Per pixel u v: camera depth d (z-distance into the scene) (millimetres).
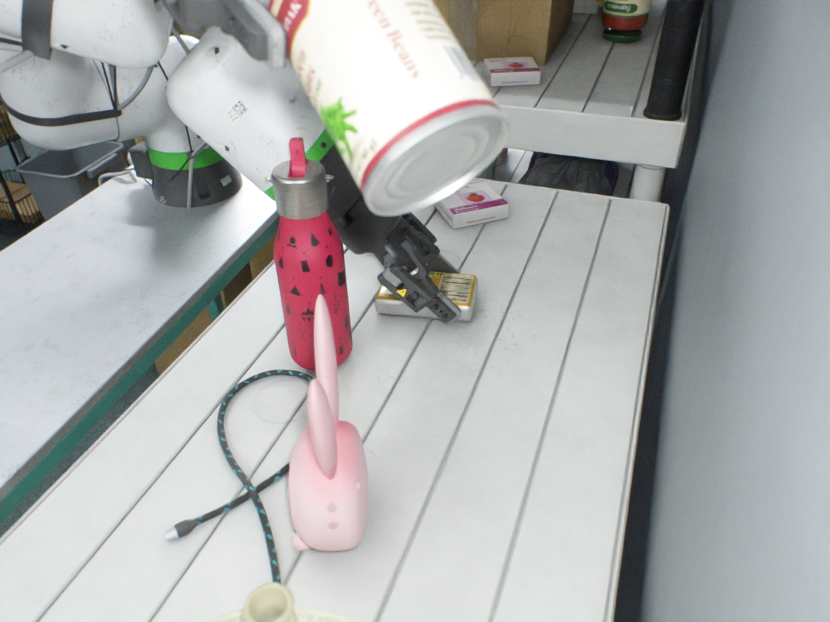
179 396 666
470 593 496
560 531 536
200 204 1173
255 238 1110
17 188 2720
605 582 501
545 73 1165
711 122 808
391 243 695
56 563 524
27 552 532
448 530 538
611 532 534
